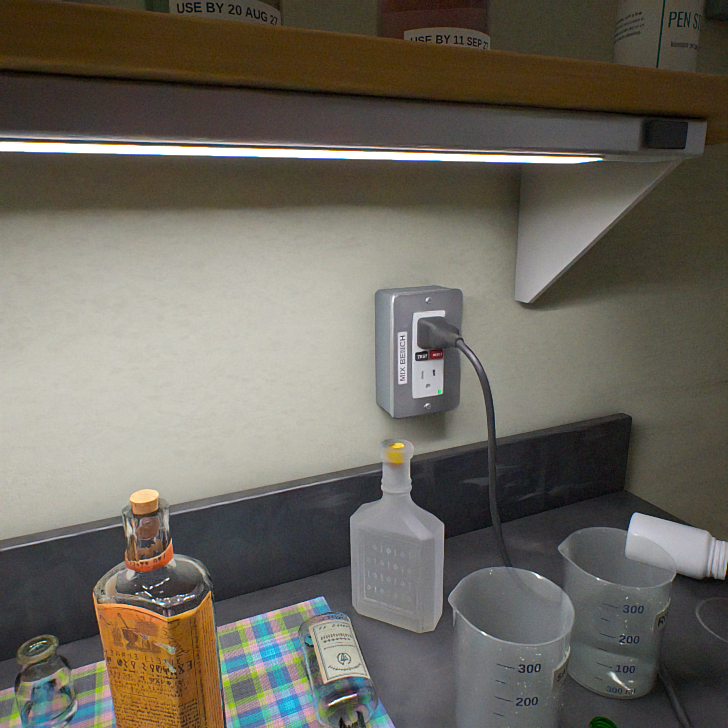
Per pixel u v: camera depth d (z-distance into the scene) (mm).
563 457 668
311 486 541
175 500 511
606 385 698
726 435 822
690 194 678
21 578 454
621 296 672
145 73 222
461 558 587
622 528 636
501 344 618
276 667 448
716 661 449
